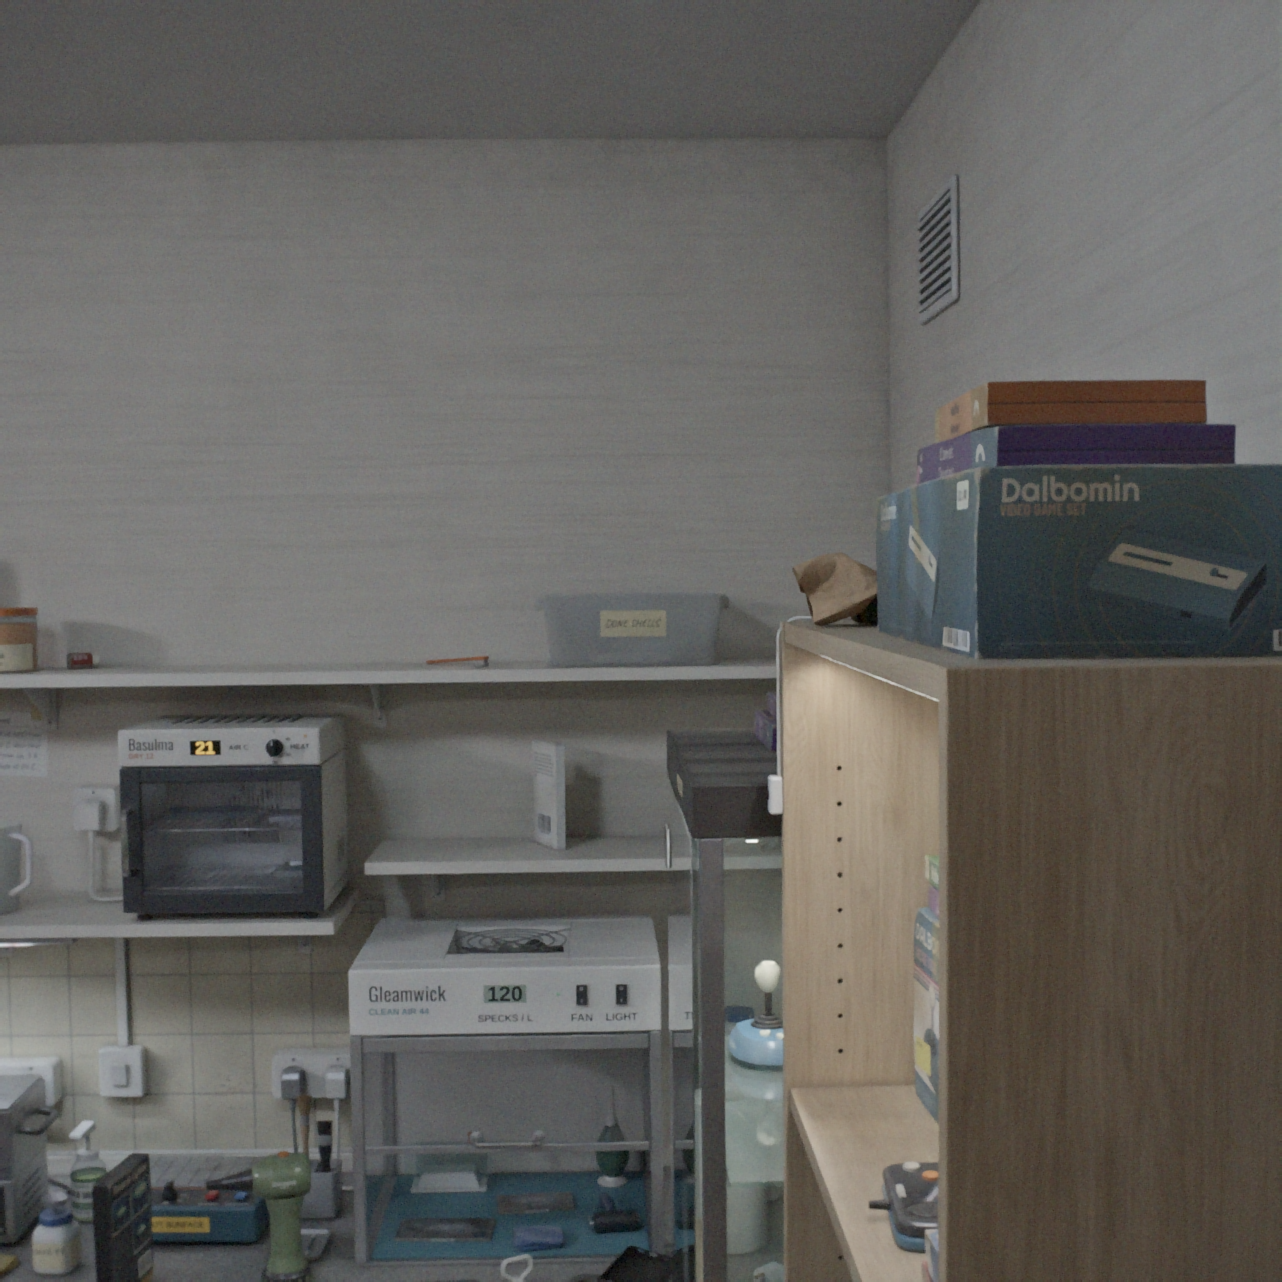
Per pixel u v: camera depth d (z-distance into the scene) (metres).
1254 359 1.214
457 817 2.739
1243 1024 0.801
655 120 2.597
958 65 2.177
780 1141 2.591
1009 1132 0.799
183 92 2.403
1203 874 0.797
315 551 2.714
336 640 2.721
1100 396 0.962
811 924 1.492
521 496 2.721
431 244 2.700
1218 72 1.271
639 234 2.710
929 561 1.006
